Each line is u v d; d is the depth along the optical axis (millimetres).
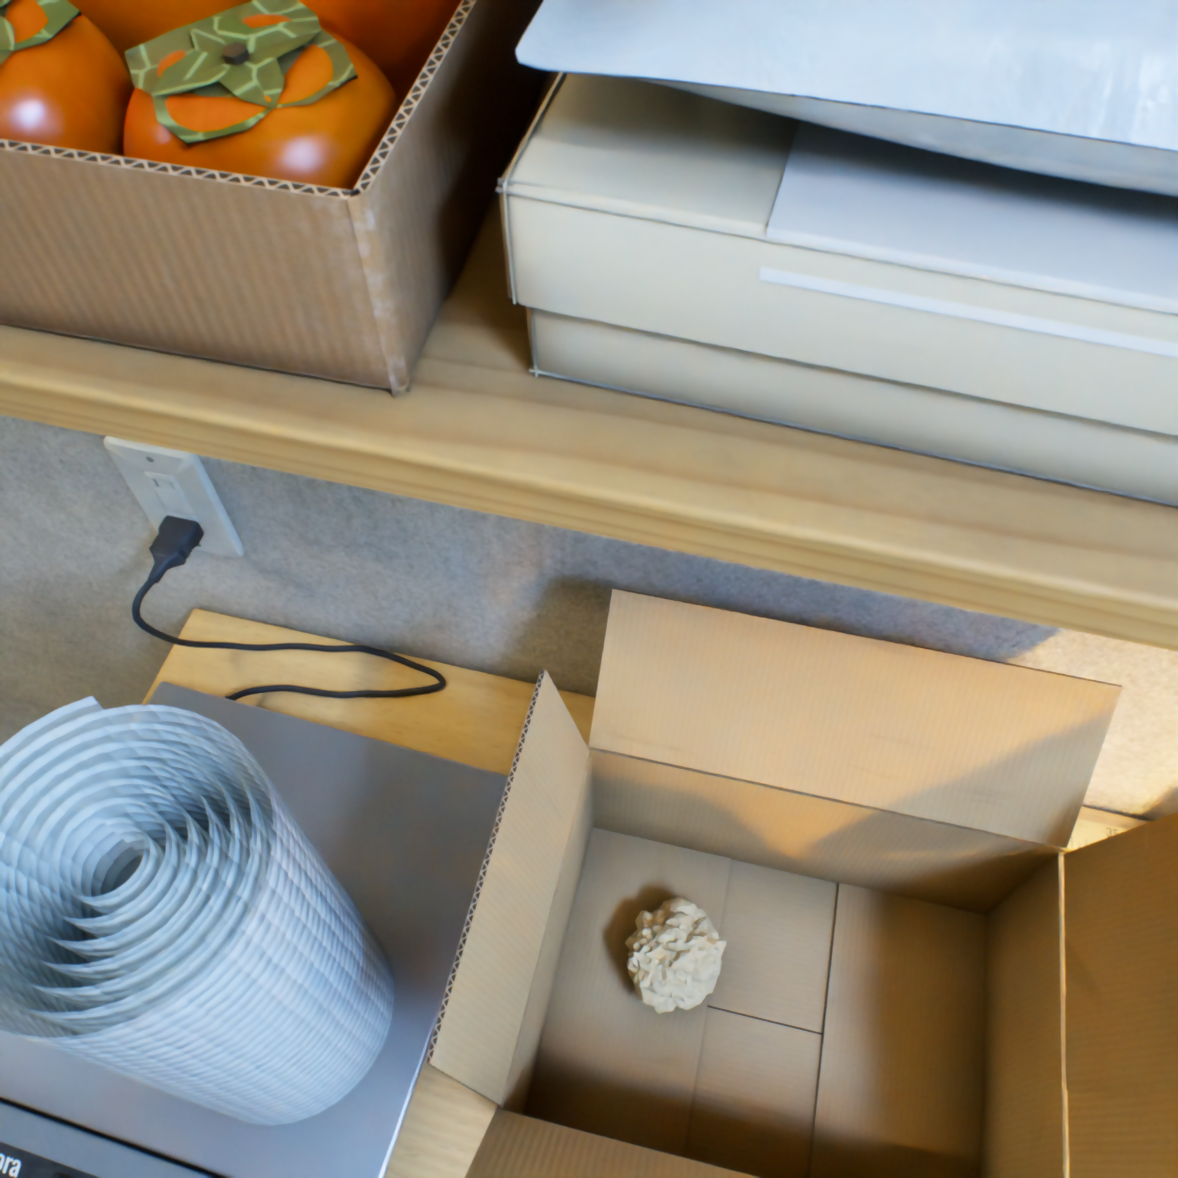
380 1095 639
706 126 232
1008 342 217
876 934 726
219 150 240
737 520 248
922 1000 702
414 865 719
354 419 265
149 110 245
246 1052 475
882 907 737
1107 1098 517
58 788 433
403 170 237
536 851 572
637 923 704
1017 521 246
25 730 448
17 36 259
